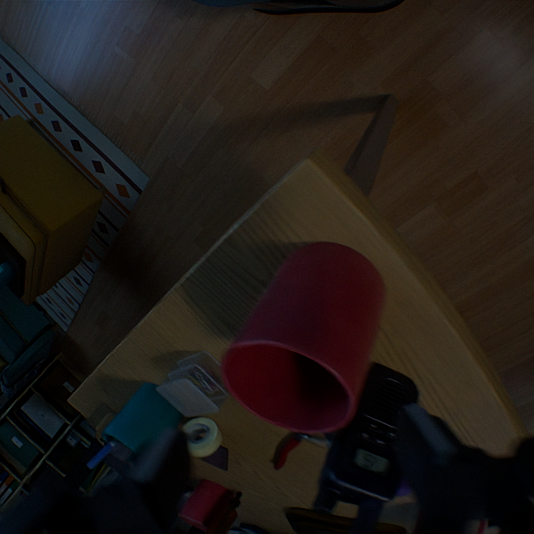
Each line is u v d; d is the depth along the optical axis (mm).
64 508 73
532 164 655
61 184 1271
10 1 1032
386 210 959
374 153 432
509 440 259
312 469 450
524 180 692
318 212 238
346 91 821
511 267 835
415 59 682
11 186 1152
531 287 823
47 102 1287
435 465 75
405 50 681
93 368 2612
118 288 1789
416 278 230
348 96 826
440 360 254
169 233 1402
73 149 1375
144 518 61
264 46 839
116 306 1898
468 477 59
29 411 2421
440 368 258
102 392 634
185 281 338
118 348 485
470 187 793
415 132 795
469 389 254
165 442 109
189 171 1194
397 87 750
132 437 424
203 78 972
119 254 1626
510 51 527
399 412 109
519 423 260
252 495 624
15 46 1180
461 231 873
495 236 821
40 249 1158
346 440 230
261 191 1116
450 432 90
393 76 738
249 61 884
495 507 57
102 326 2116
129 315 1886
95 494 76
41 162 1268
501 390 254
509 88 587
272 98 924
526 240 769
